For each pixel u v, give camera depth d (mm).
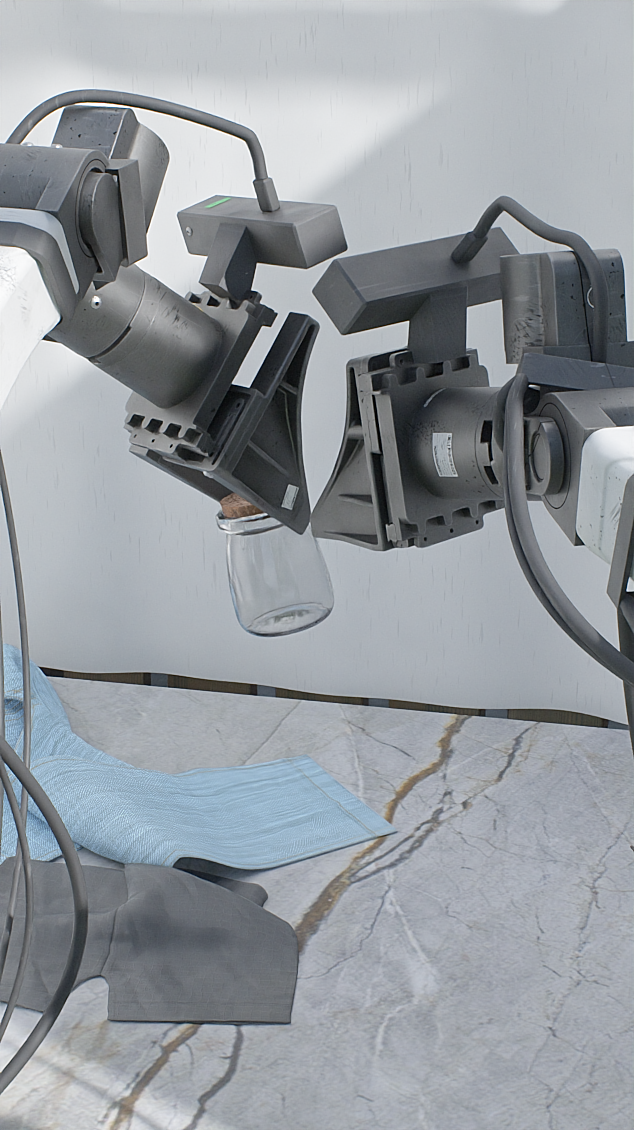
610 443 964
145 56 1674
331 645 1819
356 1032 1390
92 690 1841
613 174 1637
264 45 1652
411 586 1787
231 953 1461
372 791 1682
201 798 1649
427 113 1642
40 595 1857
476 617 1783
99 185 1096
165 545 1826
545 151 1640
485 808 1658
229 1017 1401
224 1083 1341
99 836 1565
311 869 1575
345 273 1093
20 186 1086
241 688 2120
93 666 1870
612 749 1747
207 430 1216
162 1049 1373
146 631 1859
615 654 897
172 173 1703
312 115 1662
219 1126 1302
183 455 1212
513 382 1027
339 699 2077
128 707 1812
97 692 1837
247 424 1194
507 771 1713
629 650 981
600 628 1772
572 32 1606
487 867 1578
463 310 1140
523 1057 1367
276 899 1537
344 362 1728
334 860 1586
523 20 1604
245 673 1852
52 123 1699
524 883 1558
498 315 1688
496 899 1538
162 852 1536
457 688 1809
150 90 1683
